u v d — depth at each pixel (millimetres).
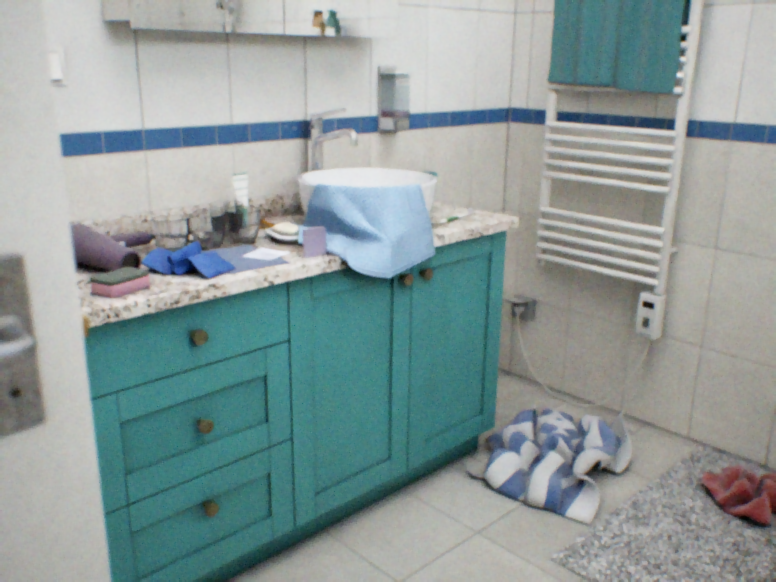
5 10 559
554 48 2524
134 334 1456
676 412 2589
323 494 1929
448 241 2000
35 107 588
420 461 2183
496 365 2343
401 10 2352
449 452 2385
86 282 1520
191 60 1904
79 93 1733
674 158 2321
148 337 1479
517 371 3065
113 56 1767
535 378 3004
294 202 2203
